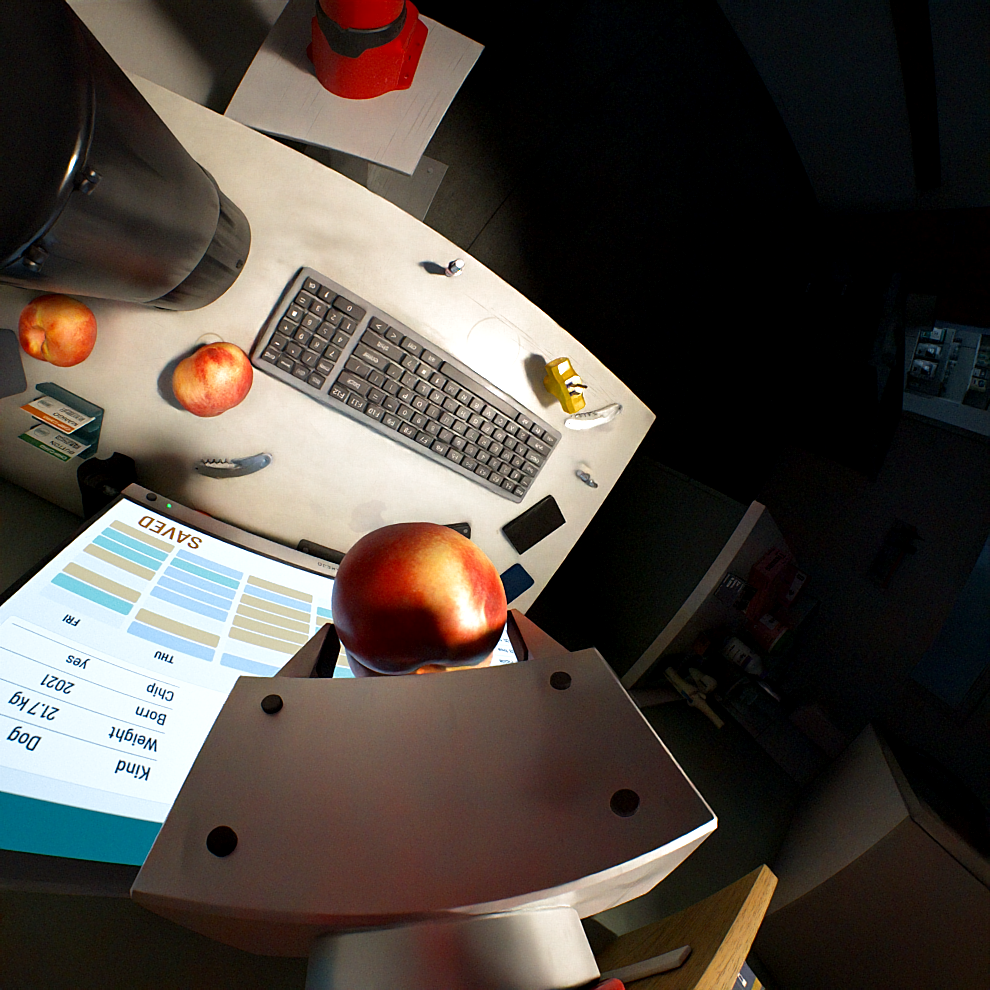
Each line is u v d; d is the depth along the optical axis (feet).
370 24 0.597
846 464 5.534
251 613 0.785
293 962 0.309
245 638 0.703
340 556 1.560
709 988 0.204
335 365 1.212
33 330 0.493
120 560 0.578
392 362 1.302
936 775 0.959
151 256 0.448
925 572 3.575
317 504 1.455
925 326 3.531
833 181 3.762
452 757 0.201
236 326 1.032
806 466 6.439
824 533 5.640
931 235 2.777
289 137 1.004
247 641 0.700
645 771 0.181
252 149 0.743
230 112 0.804
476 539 1.870
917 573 3.706
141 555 0.646
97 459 0.874
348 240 1.071
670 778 0.172
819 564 5.520
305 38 0.733
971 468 3.169
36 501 0.778
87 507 0.800
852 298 3.333
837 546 5.305
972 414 4.947
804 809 1.485
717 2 1.979
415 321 1.312
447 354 1.381
